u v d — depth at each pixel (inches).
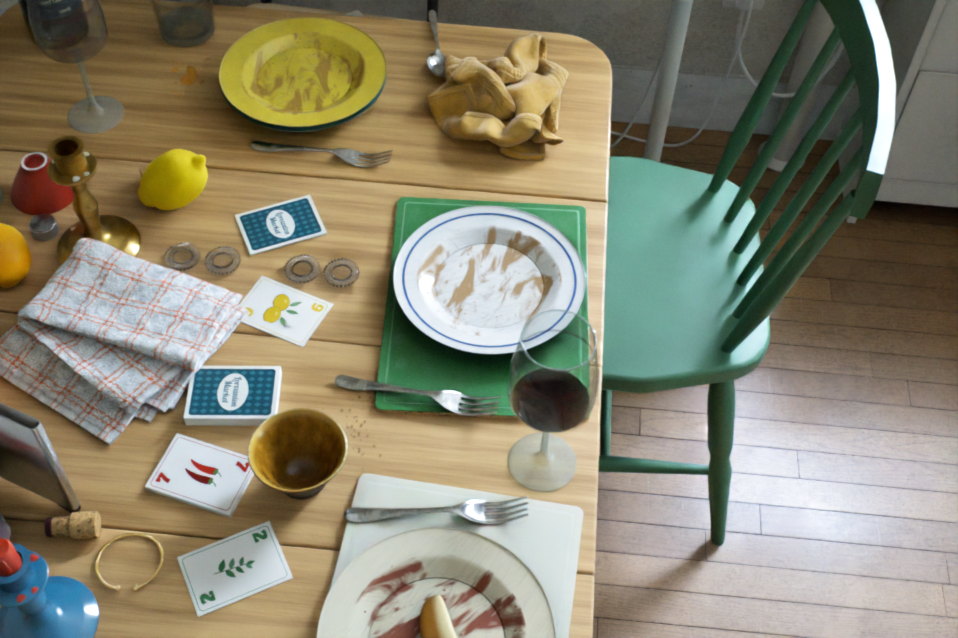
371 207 52.83
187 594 41.27
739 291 65.68
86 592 40.91
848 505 78.03
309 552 42.41
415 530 41.91
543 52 58.67
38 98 56.47
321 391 46.68
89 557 42.00
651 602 73.34
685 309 64.76
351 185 53.62
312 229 51.78
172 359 45.86
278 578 41.71
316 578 41.81
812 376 84.37
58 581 41.01
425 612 40.18
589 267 51.11
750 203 69.87
